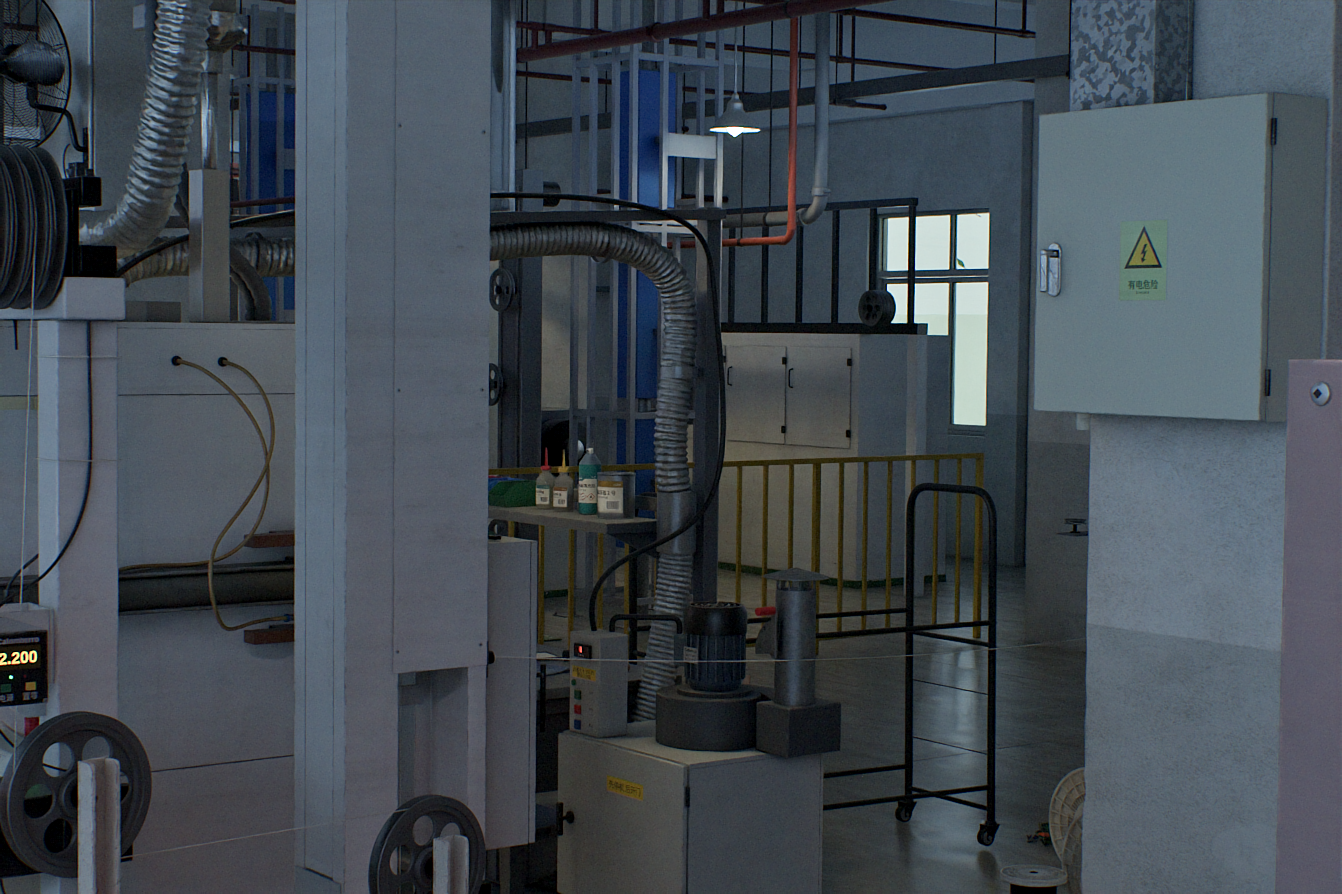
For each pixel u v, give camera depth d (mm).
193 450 4352
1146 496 4638
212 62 4357
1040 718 10621
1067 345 4562
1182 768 4577
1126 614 4688
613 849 5795
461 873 3892
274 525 4464
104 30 9035
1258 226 4170
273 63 15528
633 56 13577
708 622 5768
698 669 5790
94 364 3448
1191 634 4550
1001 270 17636
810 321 19694
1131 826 4690
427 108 4085
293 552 4492
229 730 4427
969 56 17783
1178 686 4580
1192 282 4298
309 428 4132
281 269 5542
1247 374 4198
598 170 21135
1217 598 4495
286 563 4393
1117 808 4721
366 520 4054
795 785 5765
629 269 13658
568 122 16666
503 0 12022
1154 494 4620
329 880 4104
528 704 4395
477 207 4159
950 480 18322
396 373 4073
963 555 18220
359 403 4034
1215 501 4493
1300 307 4237
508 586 4353
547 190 13200
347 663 4044
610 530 6333
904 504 16220
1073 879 6868
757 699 5797
